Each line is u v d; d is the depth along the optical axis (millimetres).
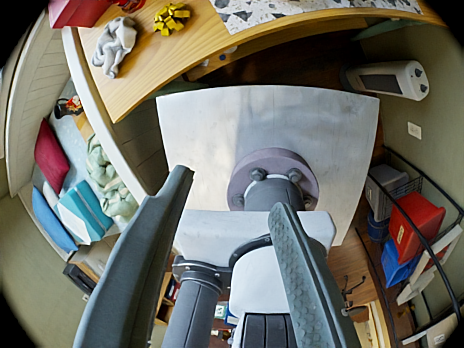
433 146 450
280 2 179
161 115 297
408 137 650
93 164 522
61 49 260
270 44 618
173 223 52
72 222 725
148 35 224
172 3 187
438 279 399
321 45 728
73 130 585
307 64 808
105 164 539
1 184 421
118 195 586
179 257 213
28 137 483
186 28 220
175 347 113
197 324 144
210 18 208
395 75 371
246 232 169
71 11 90
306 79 856
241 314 134
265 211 214
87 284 1089
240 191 308
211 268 195
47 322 486
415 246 516
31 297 476
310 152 304
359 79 650
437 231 453
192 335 130
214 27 218
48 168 591
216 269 196
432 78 288
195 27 219
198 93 272
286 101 265
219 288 198
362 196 1194
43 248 902
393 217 683
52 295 752
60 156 606
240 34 223
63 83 457
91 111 309
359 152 289
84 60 267
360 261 1625
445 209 387
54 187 697
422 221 444
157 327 1594
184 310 155
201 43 236
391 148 884
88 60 239
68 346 516
